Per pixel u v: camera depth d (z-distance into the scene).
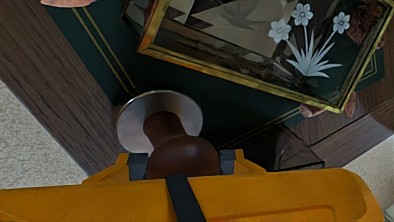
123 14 0.223
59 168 0.907
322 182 0.206
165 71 0.257
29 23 0.201
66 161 0.911
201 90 0.280
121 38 0.231
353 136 0.423
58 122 0.230
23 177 0.867
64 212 0.148
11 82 0.207
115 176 0.194
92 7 0.215
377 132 0.450
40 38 0.207
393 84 0.428
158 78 0.256
